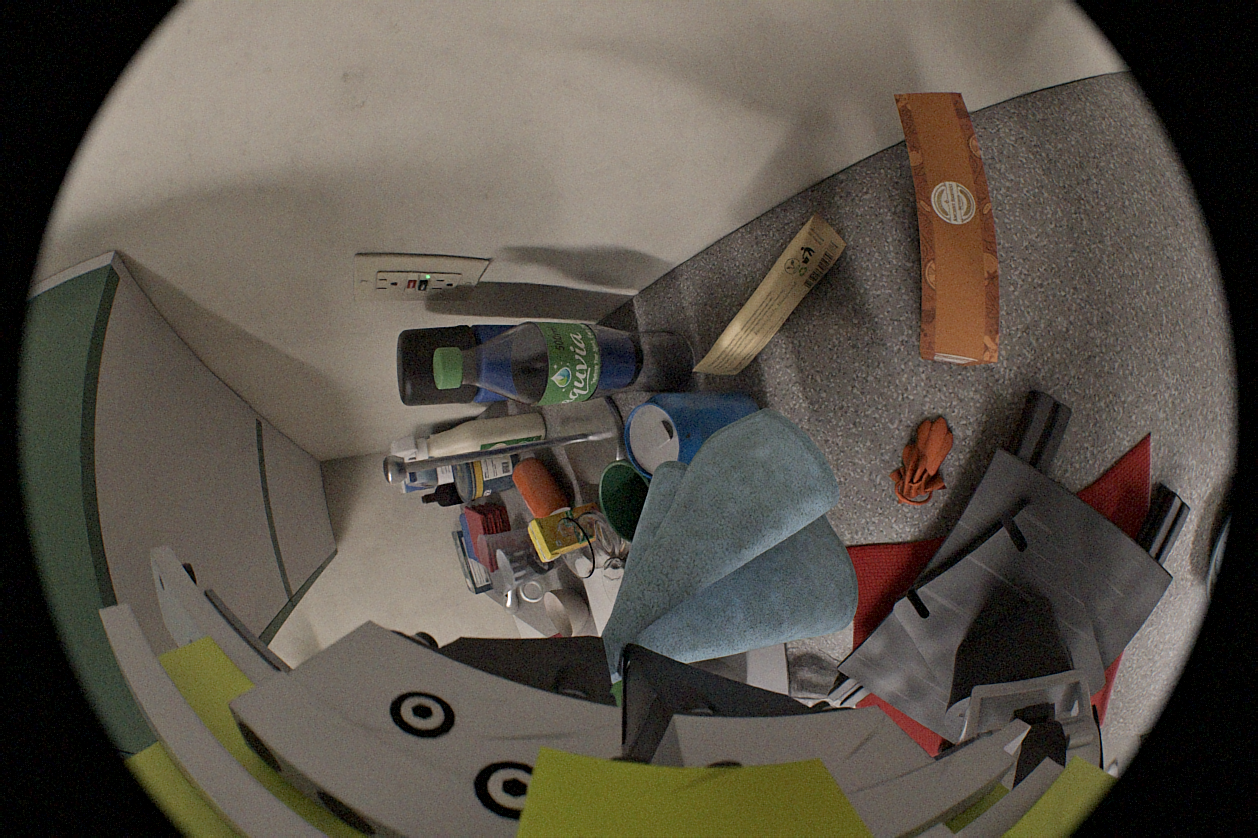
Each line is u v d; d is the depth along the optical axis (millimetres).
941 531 189
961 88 88
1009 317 137
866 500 239
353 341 311
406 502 1112
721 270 319
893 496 221
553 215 233
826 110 147
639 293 406
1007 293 134
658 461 247
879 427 228
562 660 62
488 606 1204
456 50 83
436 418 813
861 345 232
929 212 94
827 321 250
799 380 277
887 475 225
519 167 175
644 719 53
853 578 146
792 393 283
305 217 134
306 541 531
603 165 192
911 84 104
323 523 763
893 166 176
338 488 954
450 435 513
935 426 188
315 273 186
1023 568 108
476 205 197
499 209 209
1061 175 64
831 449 260
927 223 96
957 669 117
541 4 72
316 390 391
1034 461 118
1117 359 64
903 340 205
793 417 285
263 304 180
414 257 221
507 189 192
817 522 181
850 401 244
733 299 314
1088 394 89
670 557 99
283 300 191
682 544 101
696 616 115
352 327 284
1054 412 105
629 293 409
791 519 106
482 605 1190
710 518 105
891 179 181
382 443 941
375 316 284
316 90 65
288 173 97
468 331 285
